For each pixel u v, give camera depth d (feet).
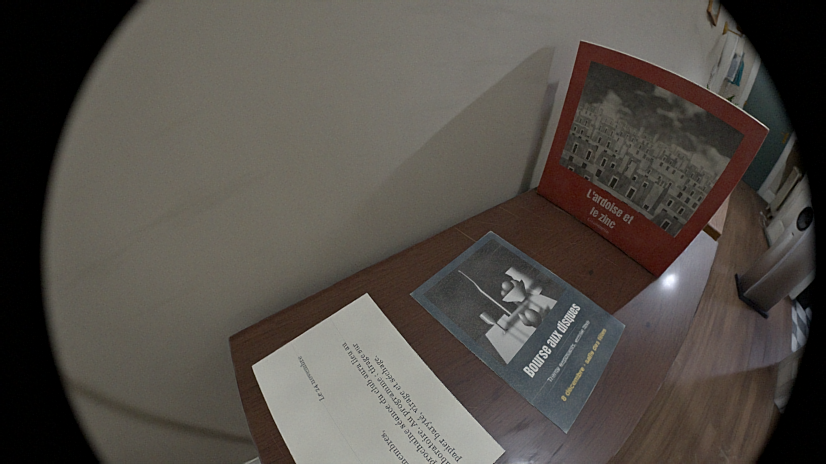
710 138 0.571
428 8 0.543
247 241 0.709
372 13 0.490
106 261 0.431
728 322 3.384
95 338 0.481
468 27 0.637
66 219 0.297
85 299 0.415
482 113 0.912
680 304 0.883
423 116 0.787
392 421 0.662
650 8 0.935
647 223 0.924
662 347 0.768
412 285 0.968
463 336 0.833
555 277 0.987
